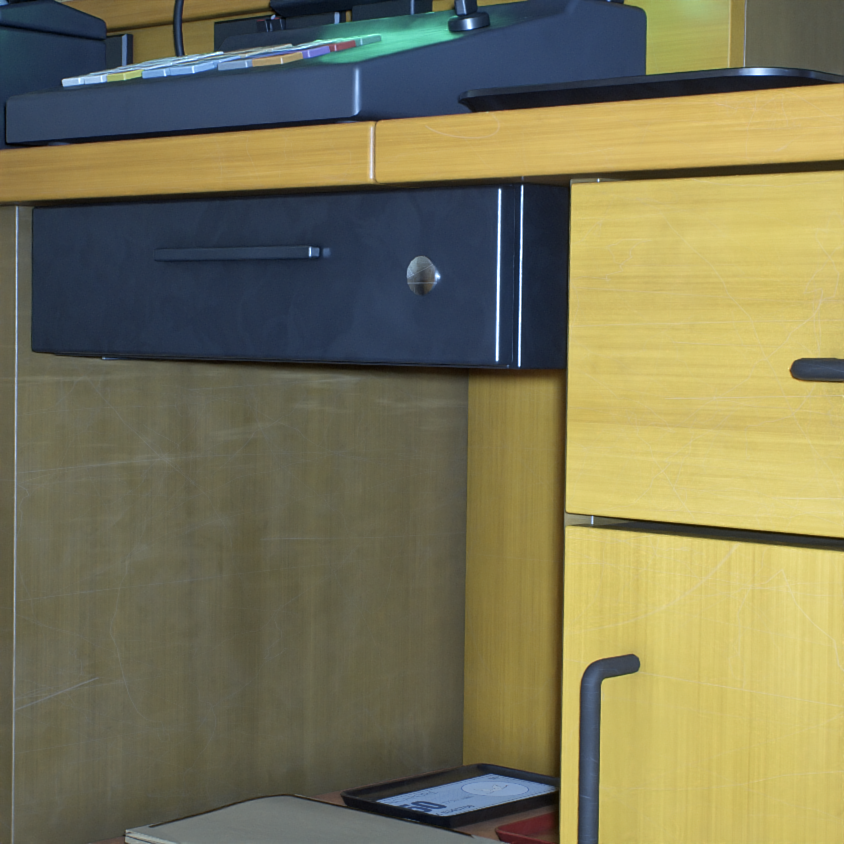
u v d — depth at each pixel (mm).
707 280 1027
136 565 1525
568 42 1324
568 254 1166
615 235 1065
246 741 1610
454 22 1301
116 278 1343
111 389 1502
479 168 1118
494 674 1765
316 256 1214
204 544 1571
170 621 1550
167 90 1300
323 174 1198
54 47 1614
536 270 1147
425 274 1158
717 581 1027
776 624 1004
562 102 1126
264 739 1623
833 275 979
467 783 1689
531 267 1144
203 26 1773
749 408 1012
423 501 1742
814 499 989
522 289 1139
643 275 1053
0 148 1580
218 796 1591
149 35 1821
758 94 998
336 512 1670
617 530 1069
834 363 937
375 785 1649
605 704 1076
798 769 998
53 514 1469
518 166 1099
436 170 1139
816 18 1488
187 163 1277
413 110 1224
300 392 1636
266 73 1241
